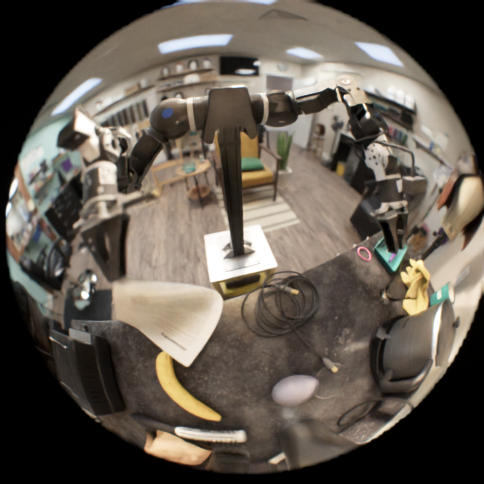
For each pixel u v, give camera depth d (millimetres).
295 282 297
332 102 259
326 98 243
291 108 296
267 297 279
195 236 1529
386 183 186
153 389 132
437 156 554
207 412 108
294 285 293
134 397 100
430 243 880
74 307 777
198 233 1555
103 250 136
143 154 276
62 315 614
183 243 1470
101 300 953
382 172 182
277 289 277
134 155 273
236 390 158
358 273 299
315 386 126
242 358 202
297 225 1621
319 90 224
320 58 1268
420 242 1124
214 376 176
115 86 1113
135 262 1300
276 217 1694
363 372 143
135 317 212
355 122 208
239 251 794
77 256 1265
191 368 182
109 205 138
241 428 94
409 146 1034
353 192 2135
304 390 120
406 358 76
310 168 2601
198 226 1620
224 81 2174
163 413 94
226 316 254
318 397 132
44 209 751
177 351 184
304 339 219
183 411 111
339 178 2424
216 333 232
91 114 1230
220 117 287
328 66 1423
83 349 85
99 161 122
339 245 1435
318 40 586
